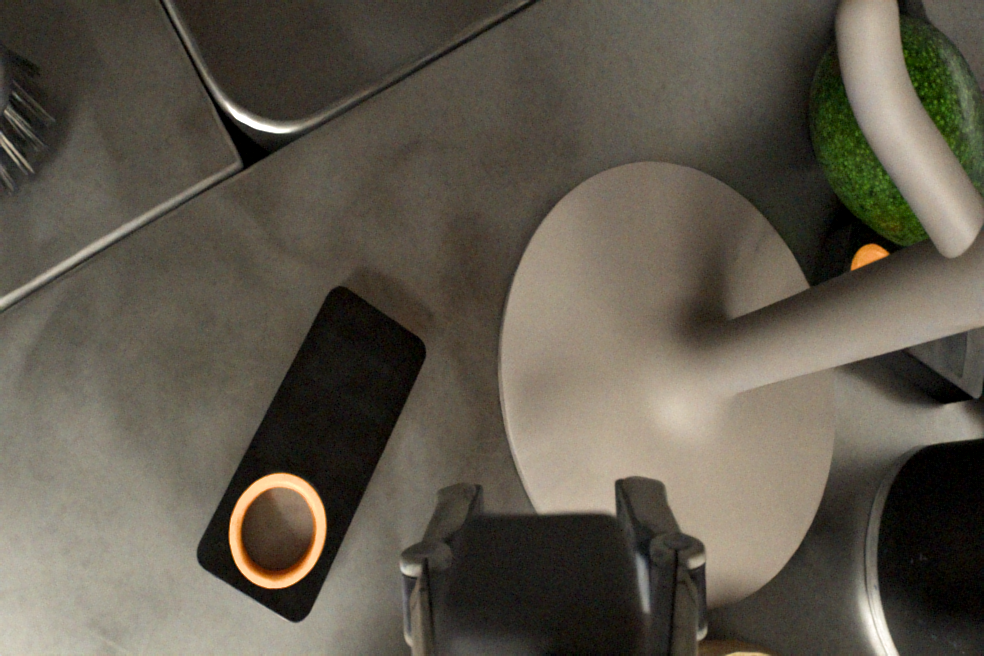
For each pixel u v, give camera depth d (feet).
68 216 0.804
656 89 1.076
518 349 0.911
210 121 0.871
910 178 0.537
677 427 0.916
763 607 0.978
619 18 1.079
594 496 0.898
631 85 1.064
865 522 1.052
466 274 0.934
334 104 0.925
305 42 1.360
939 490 0.962
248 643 0.784
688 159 1.071
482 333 0.926
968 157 0.942
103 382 0.786
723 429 0.936
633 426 0.911
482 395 0.912
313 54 1.361
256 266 0.856
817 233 1.119
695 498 0.926
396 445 0.868
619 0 1.084
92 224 0.811
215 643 0.774
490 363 0.923
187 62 0.876
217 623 0.778
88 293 0.797
